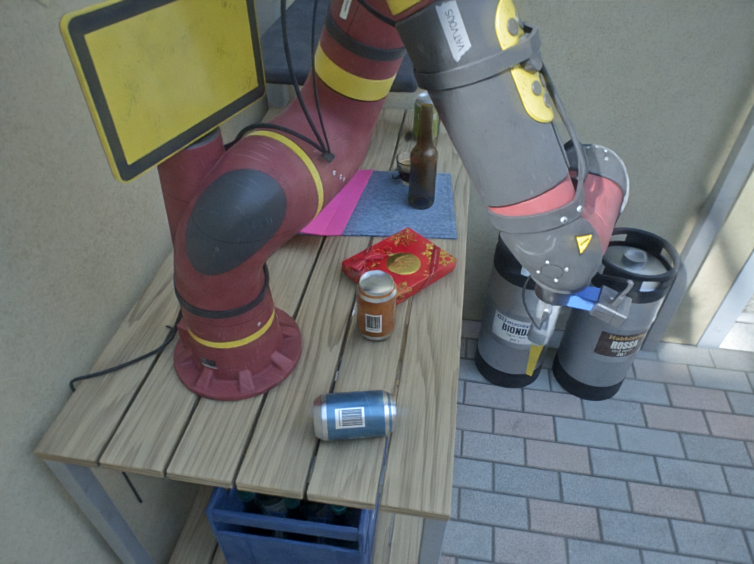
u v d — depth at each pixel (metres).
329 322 0.971
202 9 0.585
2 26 0.693
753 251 1.766
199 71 0.608
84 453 0.779
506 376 1.889
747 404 1.888
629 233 1.680
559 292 0.703
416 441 0.797
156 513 1.251
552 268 0.536
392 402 0.774
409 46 0.453
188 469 0.762
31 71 0.748
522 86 0.446
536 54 0.445
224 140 1.400
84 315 0.917
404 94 1.605
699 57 1.420
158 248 1.133
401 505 0.726
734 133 1.536
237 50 0.653
